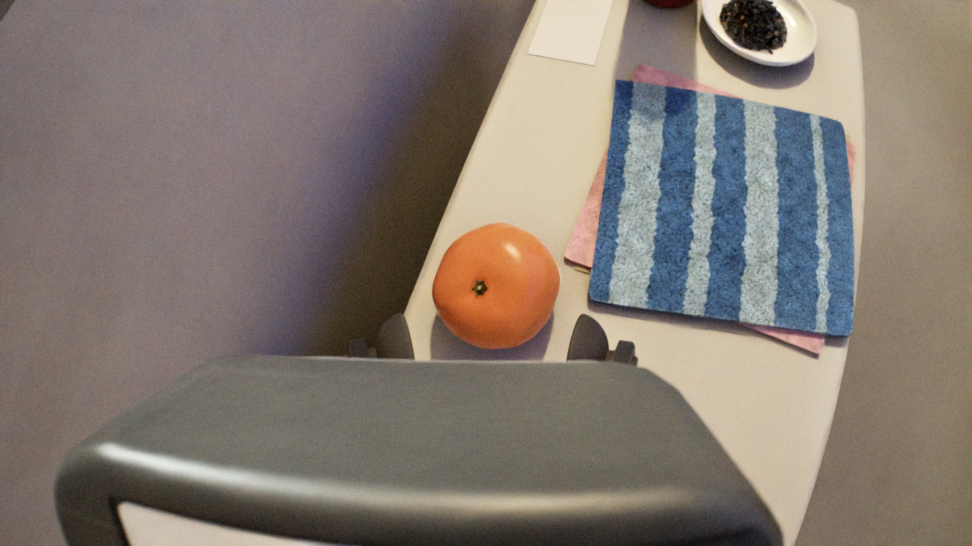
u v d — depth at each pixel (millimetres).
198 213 271
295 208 359
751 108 343
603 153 358
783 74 357
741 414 293
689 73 368
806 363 294
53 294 185
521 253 294
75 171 183
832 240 306
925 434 766
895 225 905
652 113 353
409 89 461
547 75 385
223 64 253
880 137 967
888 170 942
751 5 349
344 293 458
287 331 389
